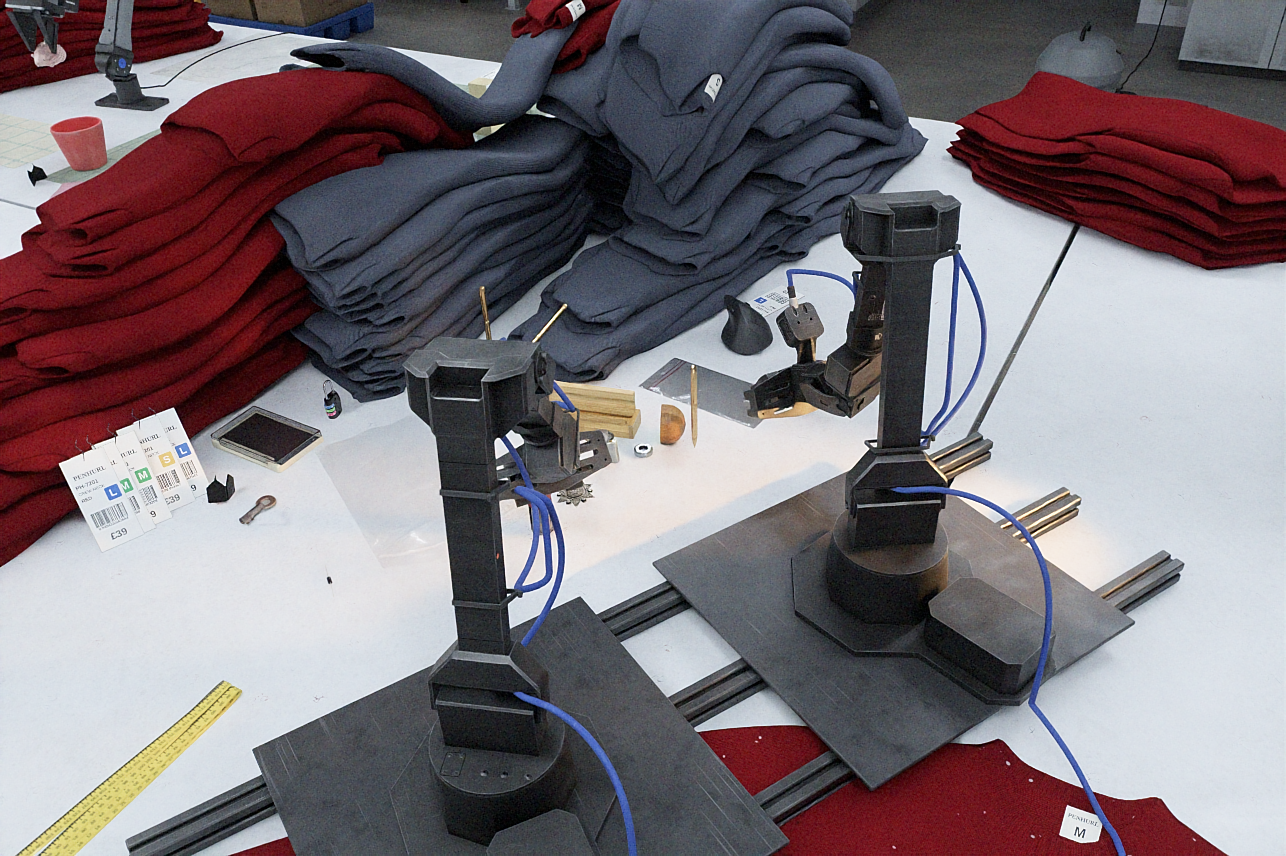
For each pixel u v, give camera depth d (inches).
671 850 38.30
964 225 81.07
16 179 95.98
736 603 48.04
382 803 40.35
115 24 106.19
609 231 80.37
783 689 43.99
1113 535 52.78
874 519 45.05
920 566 44.86
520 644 36.76
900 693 43.59
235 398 63.62
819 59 75.10
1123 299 71.23
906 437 43.63
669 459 59.12
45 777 43.65
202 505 57.47
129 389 56.44
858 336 47.59
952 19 247.49
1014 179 82.89
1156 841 39.04
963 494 42.25
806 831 39.91
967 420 60.97
